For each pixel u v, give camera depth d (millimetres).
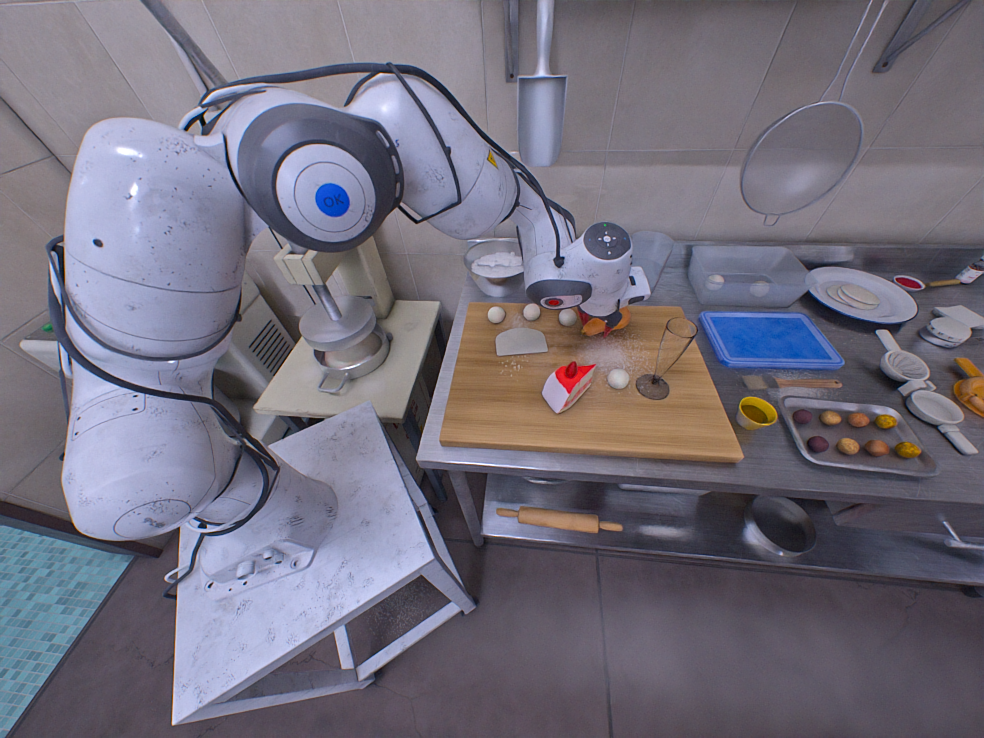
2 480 930
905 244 932
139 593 1258
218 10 726
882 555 1059
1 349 917
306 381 964
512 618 1166
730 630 1123
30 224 958
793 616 1141
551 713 1013
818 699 1011
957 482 587
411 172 323
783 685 1033
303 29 735
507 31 645
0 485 927
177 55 791
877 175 834
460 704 1033
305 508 554
